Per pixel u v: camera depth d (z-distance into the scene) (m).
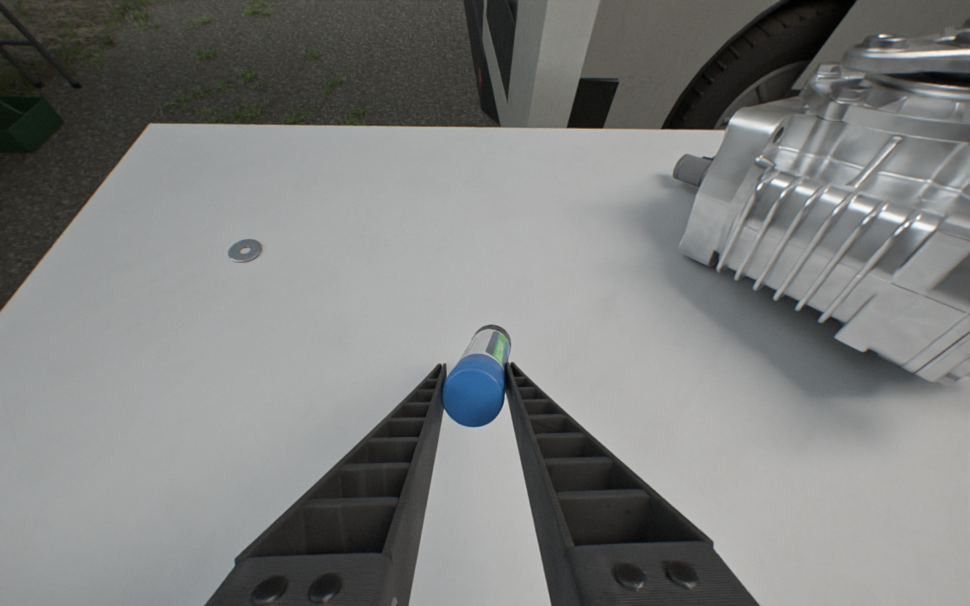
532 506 0.091
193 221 0.366
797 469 0.265
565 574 0.057
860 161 0.245
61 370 0.273
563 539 0.059
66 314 0.299
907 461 0.274
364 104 1.814
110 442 0.248
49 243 1.227
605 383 0.294
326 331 0.305
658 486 0.253
